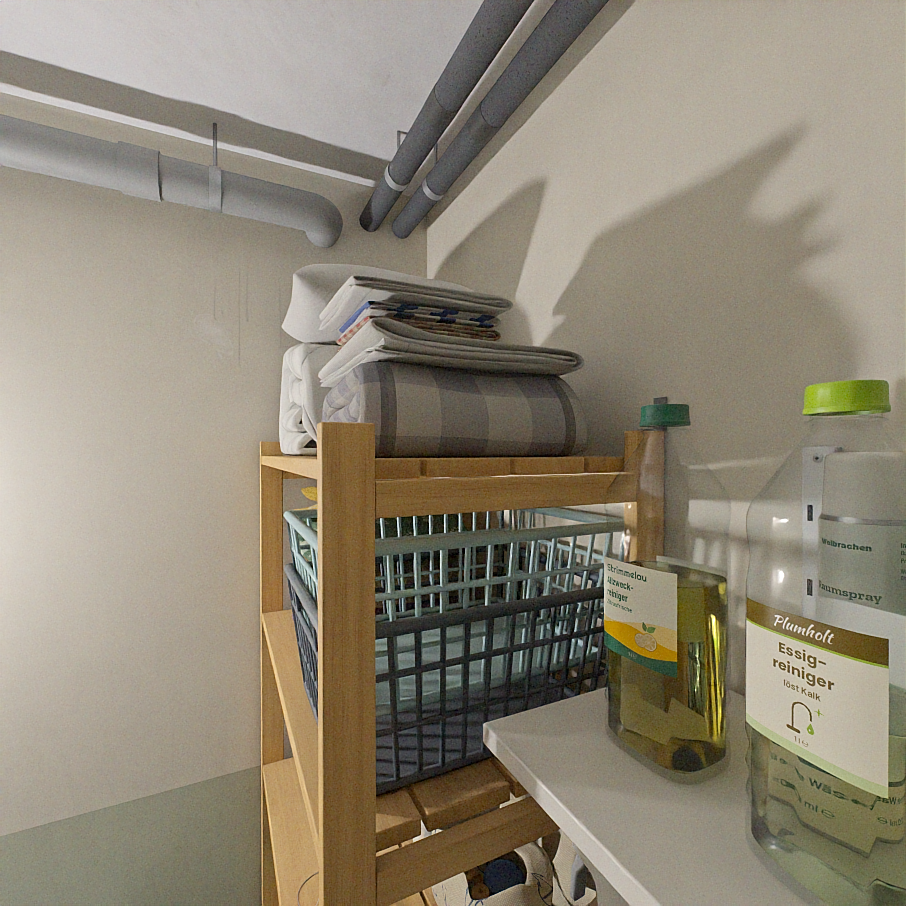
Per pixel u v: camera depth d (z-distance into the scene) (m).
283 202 0.928
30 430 0.845
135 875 0.918
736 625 0.474
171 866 0.945
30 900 0.848
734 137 0.474
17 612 0.838
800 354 0.420
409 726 0.461
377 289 0.478
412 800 0.471
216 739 0.980
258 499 1.013
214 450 0.975
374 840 0.392
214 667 0.977
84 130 0.877
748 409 0.462
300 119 0.894
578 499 0.488
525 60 0.644
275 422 1.027
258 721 1.015
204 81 0.802
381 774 0.484
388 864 0.404
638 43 0.582
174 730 0.946
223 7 0.669
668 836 0.288
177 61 0.761
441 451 0.477
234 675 0.994
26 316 0.841
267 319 1.019
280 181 1.029
